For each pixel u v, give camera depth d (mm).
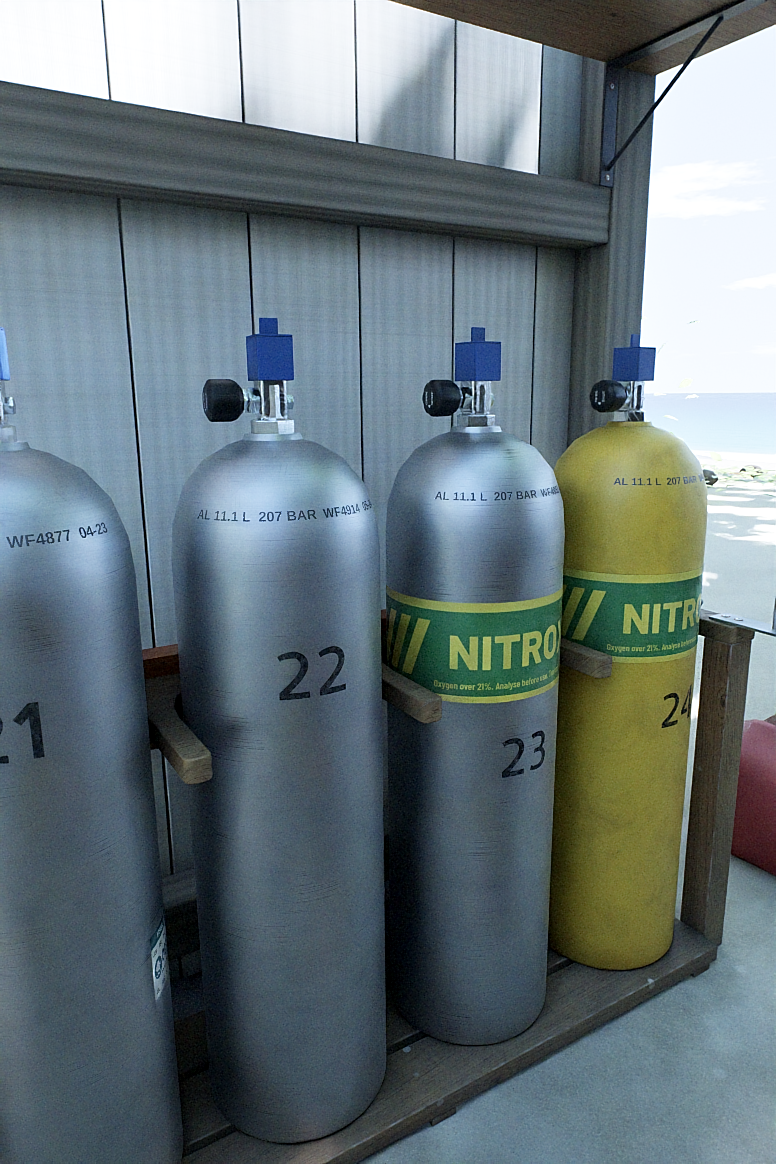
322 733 669
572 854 963
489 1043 866
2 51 726
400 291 984
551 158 1063
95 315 809
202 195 789
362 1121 780
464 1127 806
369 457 1006
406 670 801
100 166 728
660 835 945
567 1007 923
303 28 862
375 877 751
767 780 1238
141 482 869
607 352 1091
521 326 1090
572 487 883
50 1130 613
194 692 679
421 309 1004
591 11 856
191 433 883
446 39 951
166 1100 694
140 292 827
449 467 748
